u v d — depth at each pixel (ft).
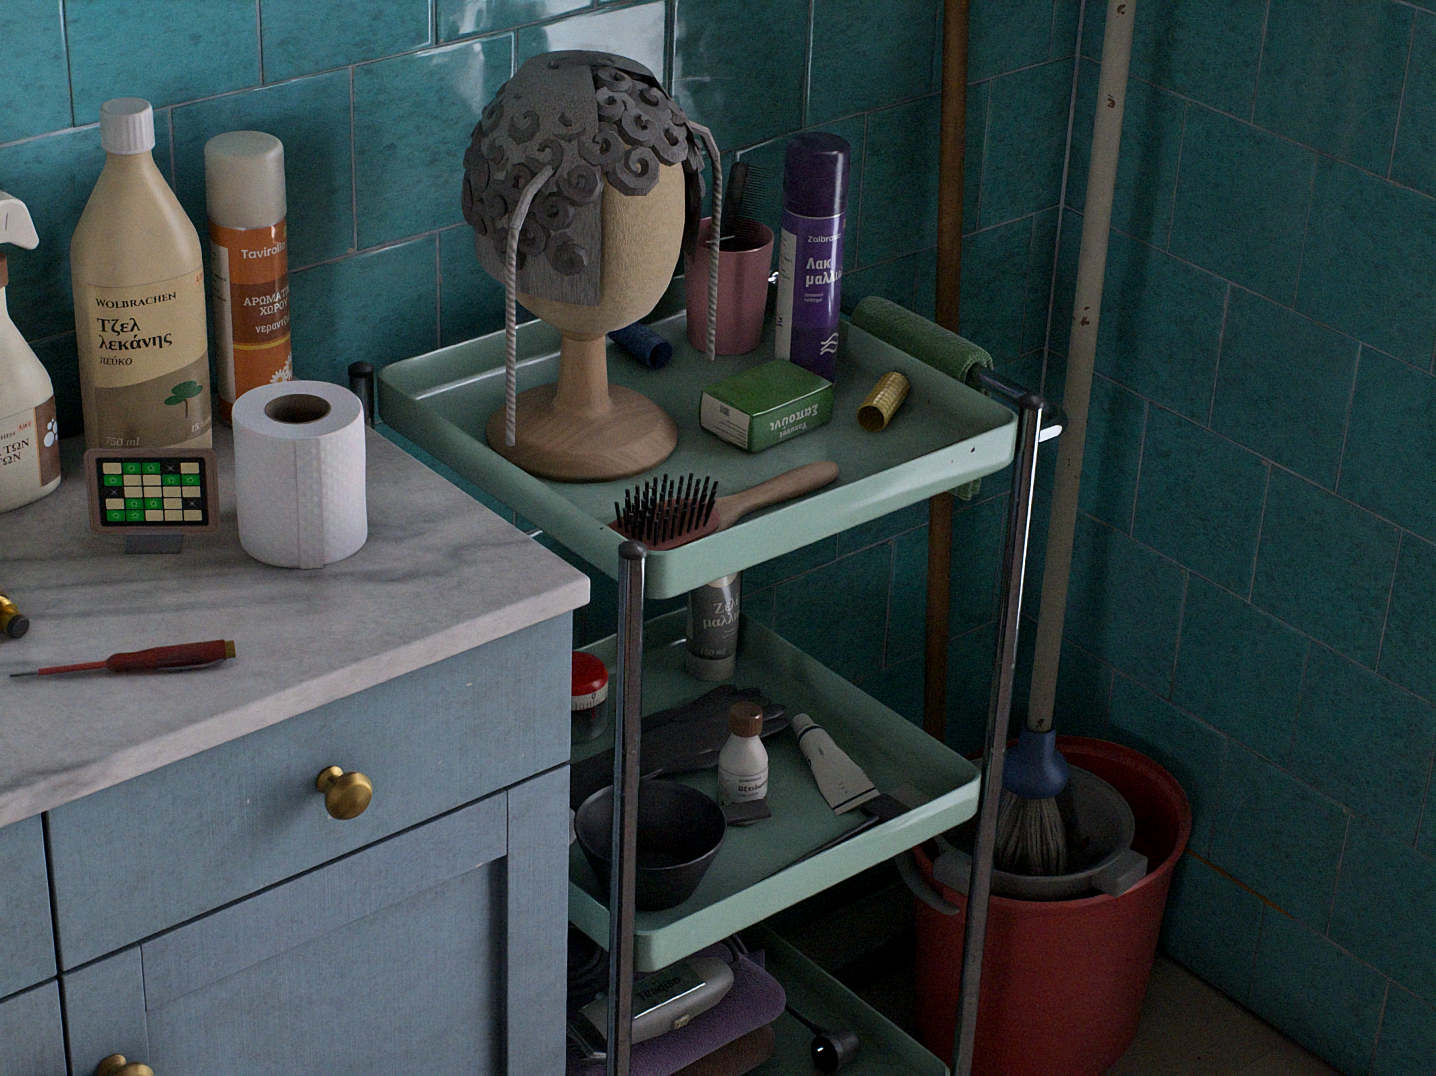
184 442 6.508
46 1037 5.771
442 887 6.402
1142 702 9.172
